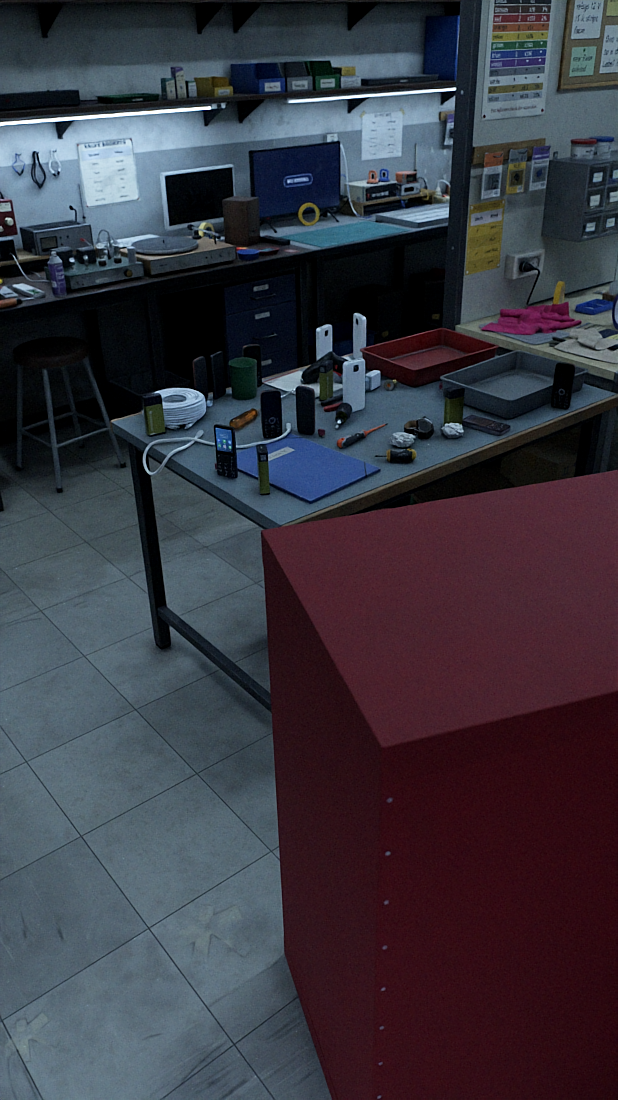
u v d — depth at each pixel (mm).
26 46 3613
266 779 2295
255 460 2161
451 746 960
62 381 4284
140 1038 1710
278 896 1984
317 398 2539
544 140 2901
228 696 2585
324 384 2485
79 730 2472
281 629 1323
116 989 1799
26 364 3579
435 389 2583
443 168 5268
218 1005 1765
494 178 2779
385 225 4522
